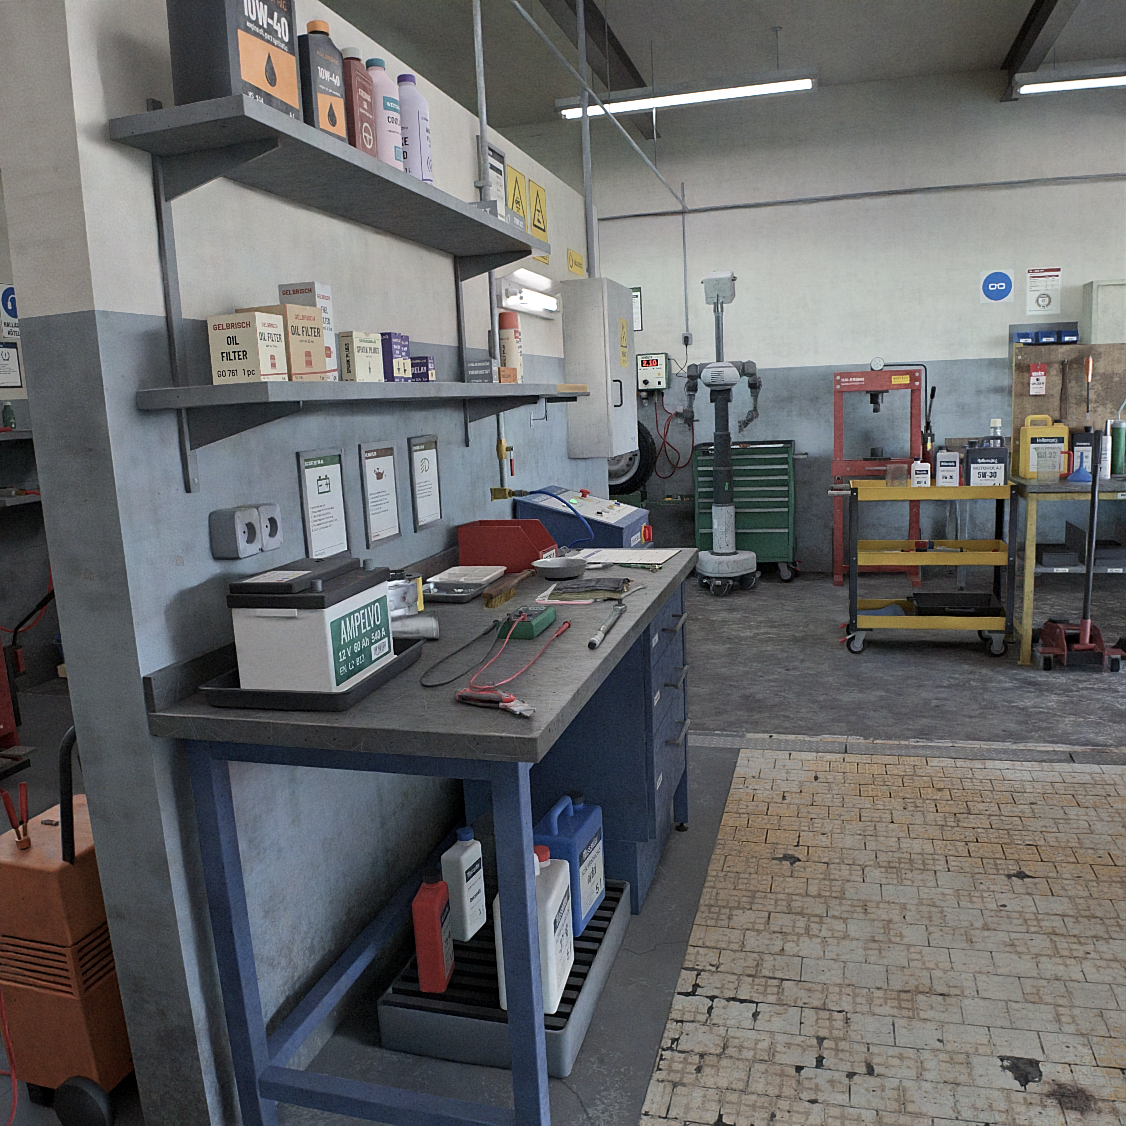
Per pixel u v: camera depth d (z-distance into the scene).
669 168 6.679
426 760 1.370
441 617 2.032
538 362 3.412
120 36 1.379
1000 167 6.090
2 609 4.651
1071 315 6.139
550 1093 1.800
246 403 1.388
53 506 1.436
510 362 2.591
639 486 6.794
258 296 1.744
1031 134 6.000
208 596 1.611
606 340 3.666
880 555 4.572
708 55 5.627
